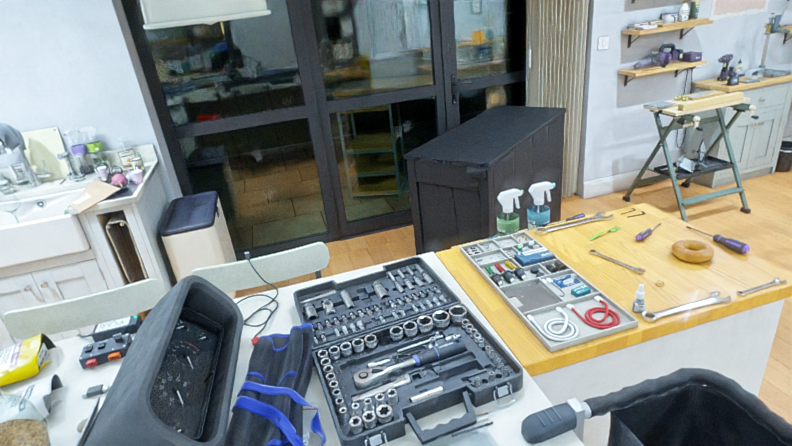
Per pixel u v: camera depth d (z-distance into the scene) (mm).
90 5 2567
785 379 2077
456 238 2715
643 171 3581
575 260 1413
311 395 1030
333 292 1337
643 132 3886
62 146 2753
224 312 1163
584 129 3749
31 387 1096
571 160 3827
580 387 1160
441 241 2789
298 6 3045
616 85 3650
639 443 864
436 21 3331
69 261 2411
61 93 2682
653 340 1168
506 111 3309
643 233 1468
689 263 1336
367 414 914
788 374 2100
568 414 867
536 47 3401
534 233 1589
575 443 857
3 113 2643
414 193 2747
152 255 2515
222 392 933
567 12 3361
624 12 3439
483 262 1452
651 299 1210
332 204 3616
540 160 2992
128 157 2823
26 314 1353
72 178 2738
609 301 1206
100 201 2338
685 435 982
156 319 1002
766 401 1986
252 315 1313
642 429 947
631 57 3594
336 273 3292
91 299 1382
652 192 3926
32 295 2424
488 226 2533
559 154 3275
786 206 3472
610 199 3890
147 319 1077
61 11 2543
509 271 1346
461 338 1109
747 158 3850
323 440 909
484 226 2553
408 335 1127
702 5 3593
